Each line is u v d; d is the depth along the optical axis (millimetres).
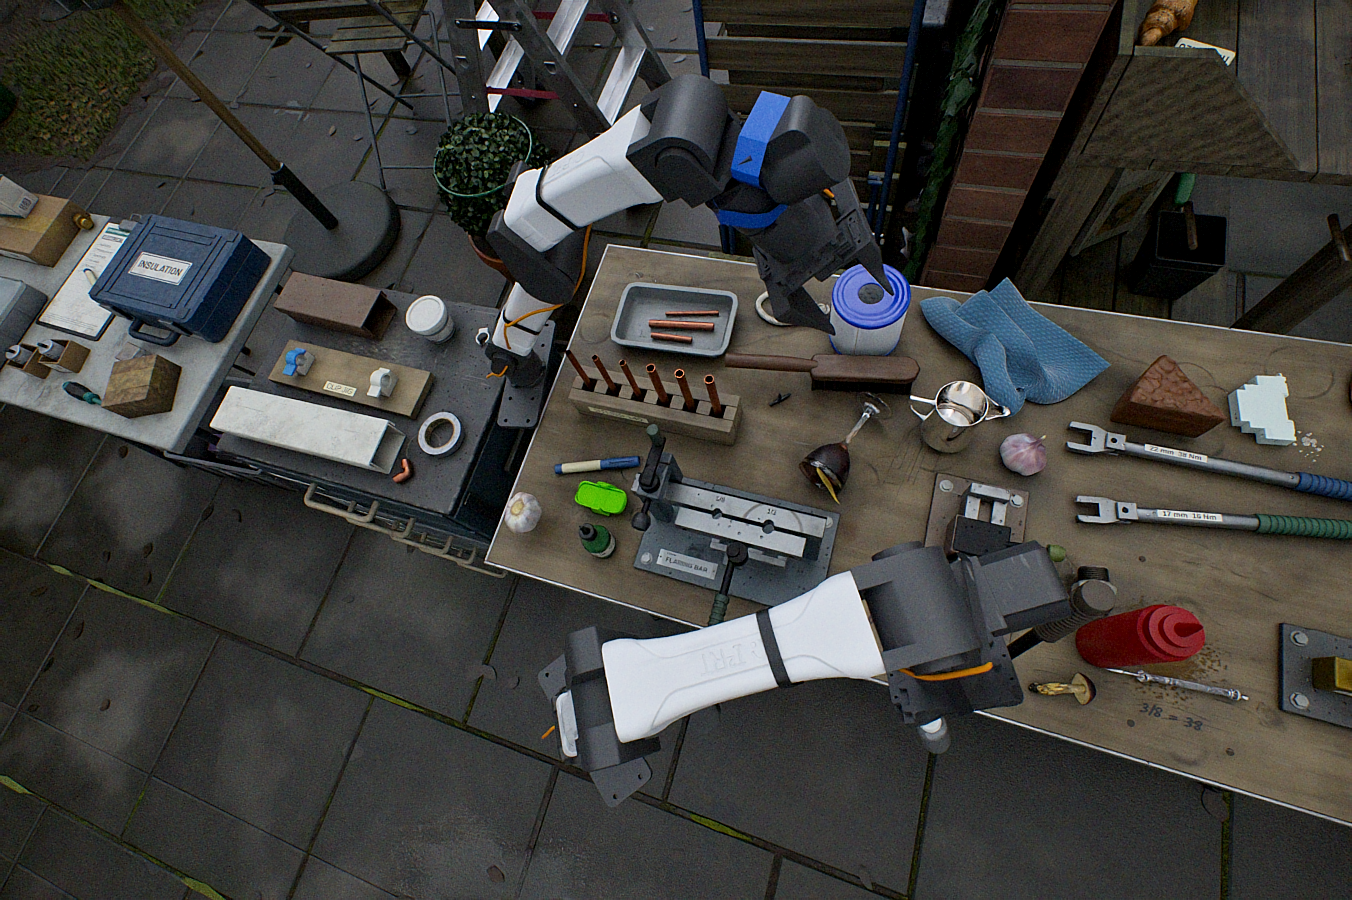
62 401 1407
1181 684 724
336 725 1791
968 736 1495
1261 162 935
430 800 1671
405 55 2828
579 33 2659
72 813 1848
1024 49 831
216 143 2858
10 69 3437
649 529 911
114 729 1916
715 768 1571
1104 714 736
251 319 1410
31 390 1438
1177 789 1386
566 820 1593
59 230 1574
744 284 1039
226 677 1908
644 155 498
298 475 1158
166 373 1335
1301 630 722
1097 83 928
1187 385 785
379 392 1103
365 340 1209
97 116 3105
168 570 2086
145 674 1963
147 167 2891
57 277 1564
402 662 1823
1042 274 1285
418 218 2449
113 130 3048
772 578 854
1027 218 1616
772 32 1195
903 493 870
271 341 2362
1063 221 1148
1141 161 989
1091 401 866
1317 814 669
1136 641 630
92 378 1415
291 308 1197
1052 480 839
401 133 2646
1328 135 940
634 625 1736
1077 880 1362
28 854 1826
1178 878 1332
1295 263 1749
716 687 401
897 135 1260
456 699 1755
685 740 1607
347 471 1110
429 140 2597
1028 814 1420
